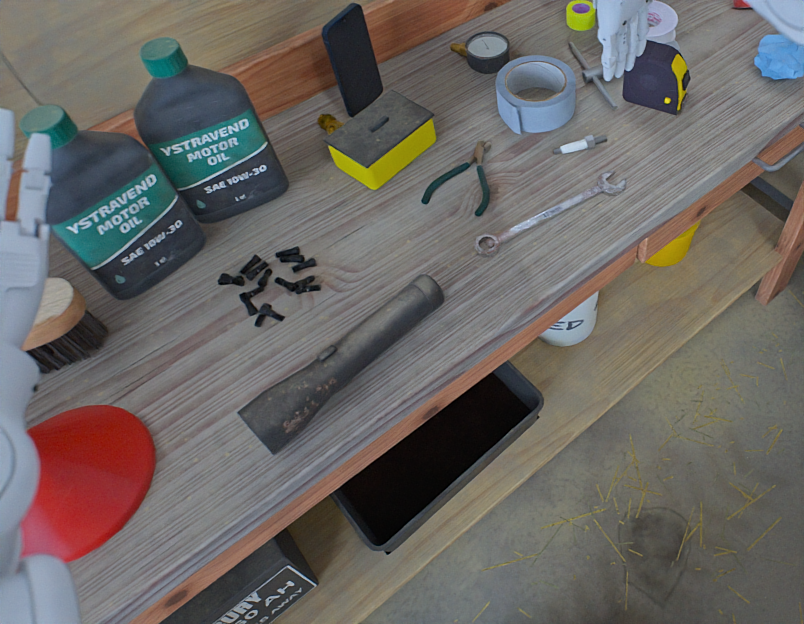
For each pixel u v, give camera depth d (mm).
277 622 1164
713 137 924
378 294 766
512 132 926
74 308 667
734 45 1047
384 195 856
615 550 1445
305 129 927
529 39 1052
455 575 1413
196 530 611
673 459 1566
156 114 696
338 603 1183
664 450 1579
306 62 924
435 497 1291
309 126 930
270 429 621
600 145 913
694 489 1525
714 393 1666
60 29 719
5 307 362
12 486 281
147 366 709
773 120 945
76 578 585
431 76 996
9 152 420
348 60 880
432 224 828
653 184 871
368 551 1236
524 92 976
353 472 798
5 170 416
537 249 806
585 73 977
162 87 686
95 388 693
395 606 1376
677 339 1508
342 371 669
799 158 2016
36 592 267
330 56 852
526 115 902
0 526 273
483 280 779
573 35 1059
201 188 777
